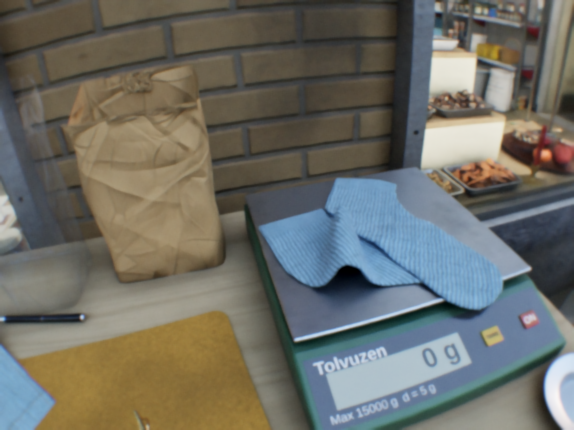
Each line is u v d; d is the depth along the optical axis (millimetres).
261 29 594
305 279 354
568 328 343
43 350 363
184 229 436
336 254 340
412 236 391
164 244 440
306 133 719
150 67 582
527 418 269
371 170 802
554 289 1362
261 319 401
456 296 322
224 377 338
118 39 542
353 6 606
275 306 355
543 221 1079
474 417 281
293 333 306
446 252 367
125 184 387
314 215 446
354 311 322
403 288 341
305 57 639
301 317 320
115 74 571
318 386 285
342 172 787
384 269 359
